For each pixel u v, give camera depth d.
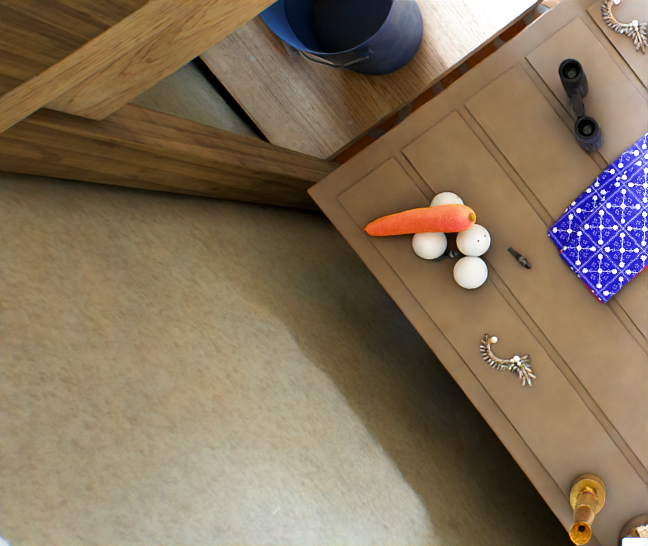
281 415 0.810
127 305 0.728
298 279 1.077
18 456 0.535
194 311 0.809
